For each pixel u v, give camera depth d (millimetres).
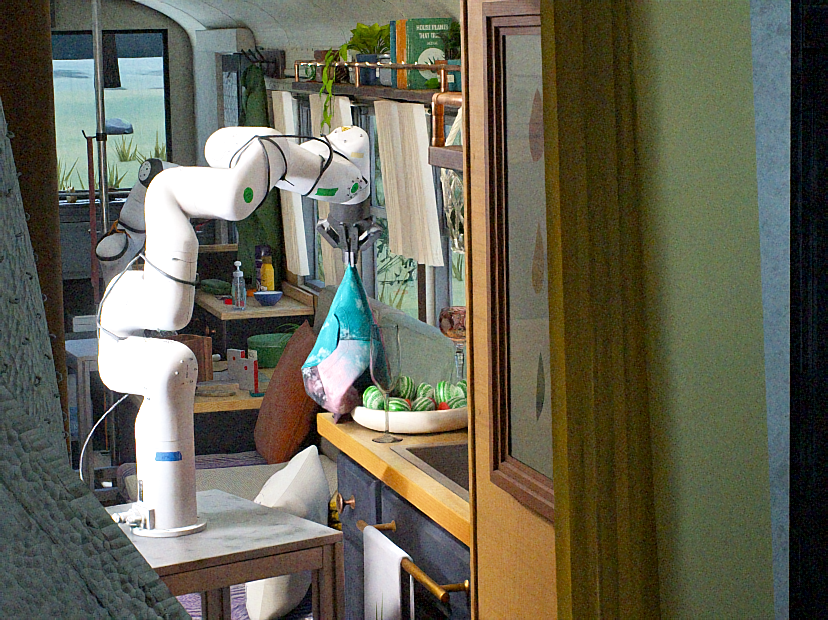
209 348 6342
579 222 1722
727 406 1622
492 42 2202
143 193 6978
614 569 1725
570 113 1729
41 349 448
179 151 8845
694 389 1613
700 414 1617
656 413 1609
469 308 2381
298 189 3559
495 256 2234
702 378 1614
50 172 472
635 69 1579
